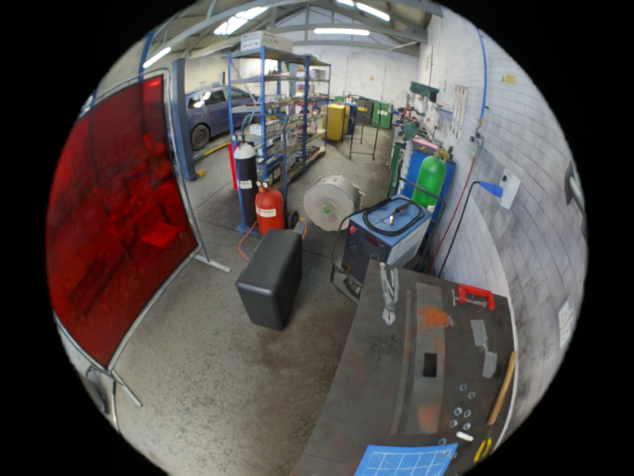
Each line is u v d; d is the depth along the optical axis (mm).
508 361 417
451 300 630
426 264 1757
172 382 1033
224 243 2103
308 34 5744
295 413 1027
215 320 1471
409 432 304
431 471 203
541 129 346
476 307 601
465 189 1424
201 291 1652
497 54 386
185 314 1468
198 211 2522
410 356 487
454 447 250
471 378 414
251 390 1116
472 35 563
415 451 281
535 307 425
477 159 1200
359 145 4858
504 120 715
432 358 484
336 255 2052
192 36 3646
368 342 533
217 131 4394
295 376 1219
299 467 273
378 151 4622
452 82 1688
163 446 571
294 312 1586
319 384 1185
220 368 1198
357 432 349
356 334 551
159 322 1367
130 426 536
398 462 264
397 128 3178
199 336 1351
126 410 656
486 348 478
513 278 638
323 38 5773
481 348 482
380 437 333
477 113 1123
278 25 5235
